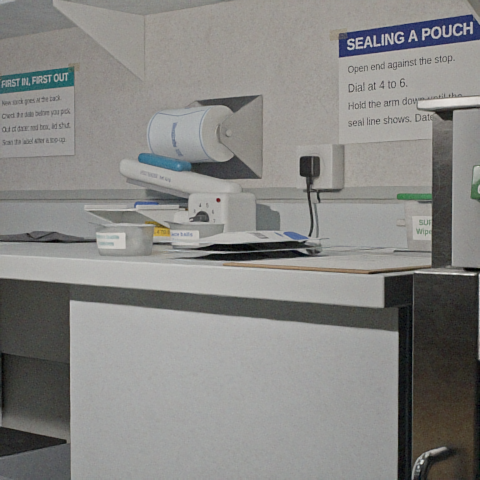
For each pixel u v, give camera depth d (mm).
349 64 1943
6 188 2645
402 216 1847
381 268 1218
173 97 2250
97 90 2409
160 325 1470
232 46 2136
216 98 2162
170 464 1465
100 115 2405
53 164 2521
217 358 1400
